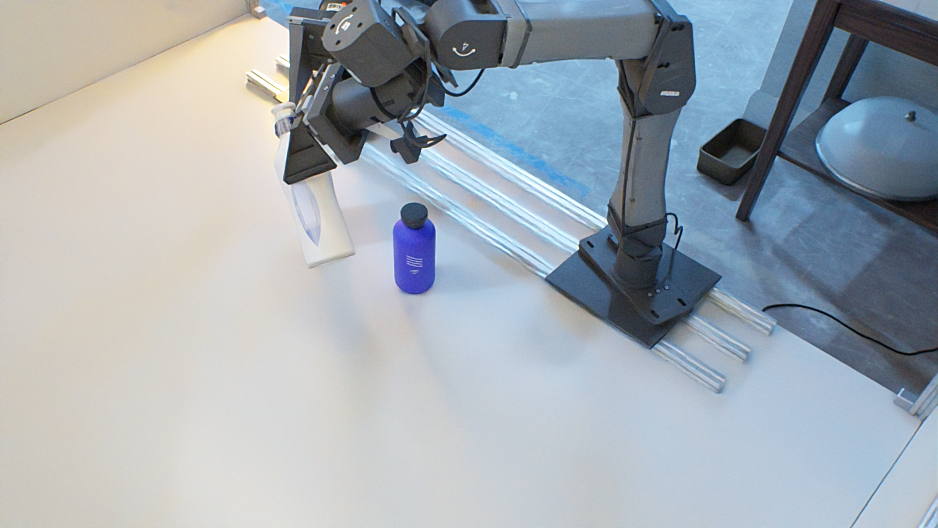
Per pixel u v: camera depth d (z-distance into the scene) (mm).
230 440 1114
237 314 1255
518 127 2778
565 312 1270
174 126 1543
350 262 1329
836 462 1116
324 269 1318
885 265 2396
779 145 2302
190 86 1624
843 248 2437
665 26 902
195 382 1174
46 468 1086
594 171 2639
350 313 1260
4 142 1500
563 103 2869
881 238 2466
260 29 1760
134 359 1198
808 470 1107
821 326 2245
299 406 1150
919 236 2474
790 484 1092
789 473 1103
